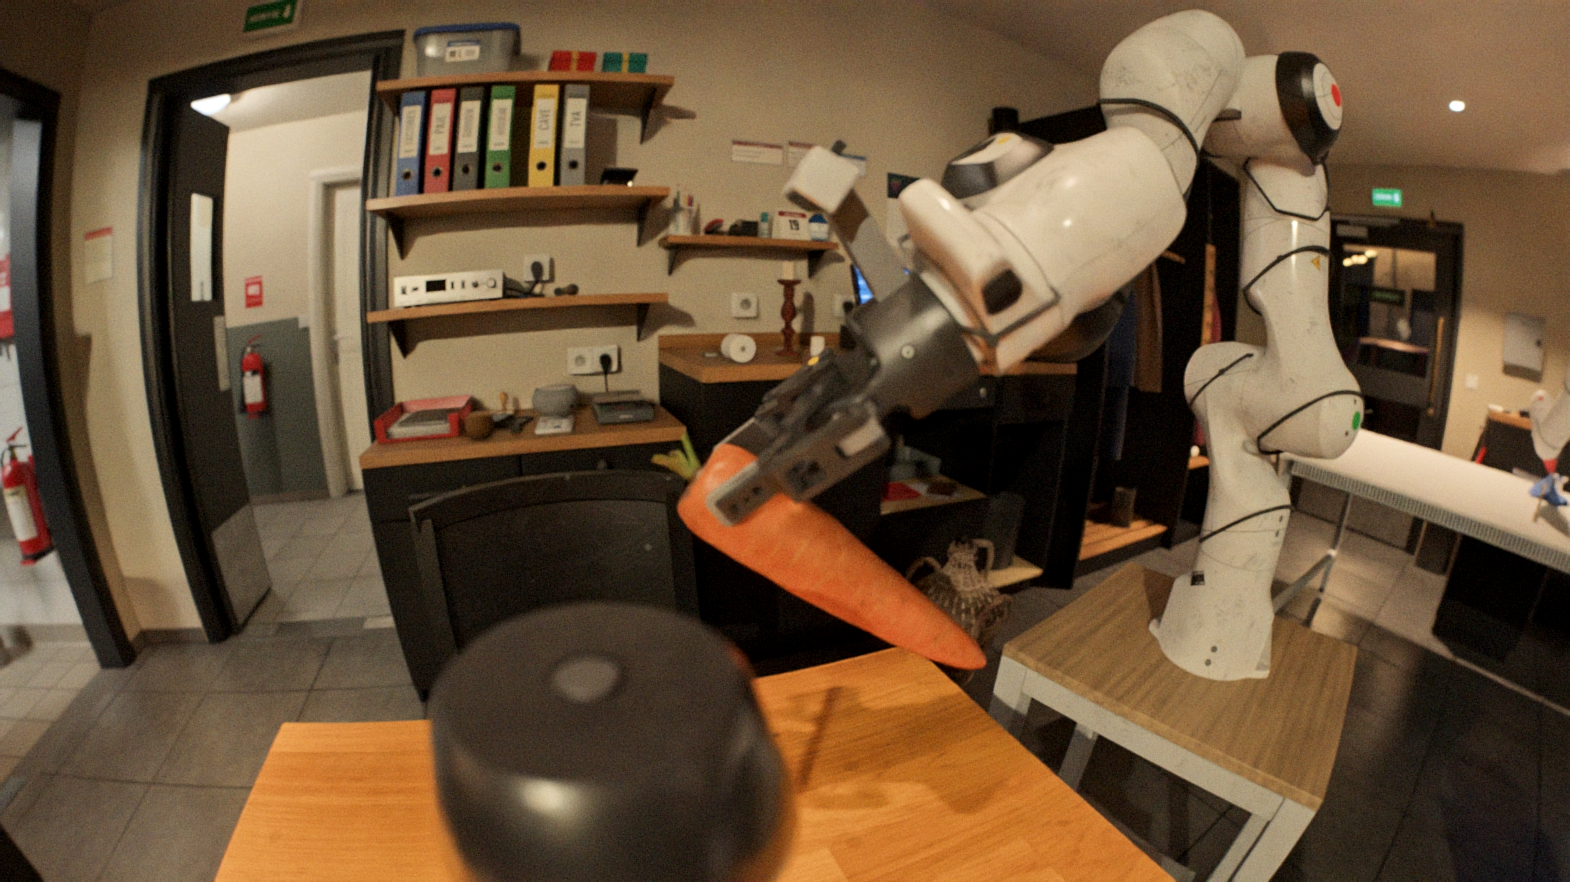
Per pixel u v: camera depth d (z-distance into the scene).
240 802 0.880
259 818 0.284
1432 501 0.887
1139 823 1.067
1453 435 1.961
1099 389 2.074
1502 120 0.999
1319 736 0.409
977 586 1.635
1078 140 1.942
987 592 1.643
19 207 0.650
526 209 1.645
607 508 0.933
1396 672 1.329
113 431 1.143
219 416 1.582
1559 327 1.211
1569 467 0.877
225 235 2.362
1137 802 1.135
